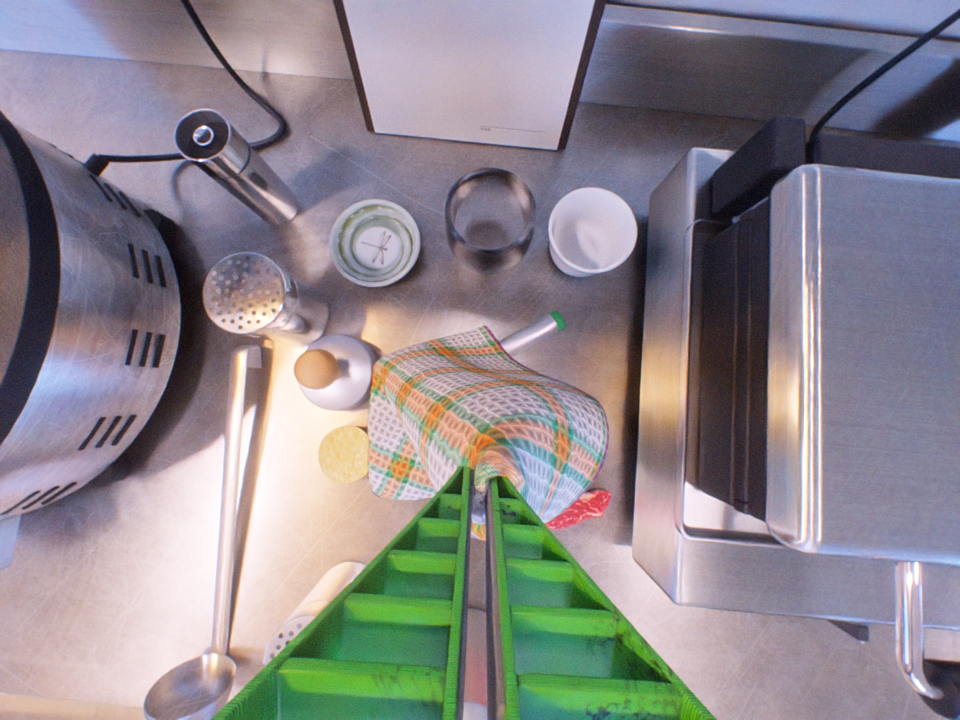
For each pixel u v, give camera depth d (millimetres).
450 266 421
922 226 208
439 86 380
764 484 226
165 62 441
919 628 197
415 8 321
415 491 375
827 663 380
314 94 441
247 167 335
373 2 319
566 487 202
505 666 57
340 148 434
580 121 442
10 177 254
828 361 199
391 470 369
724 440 265
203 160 304
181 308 412
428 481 378
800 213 213
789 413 205
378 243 413
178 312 384
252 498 391
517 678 55
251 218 424
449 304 416
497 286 419
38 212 256
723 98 417
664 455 322
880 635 383
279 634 303
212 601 380
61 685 369
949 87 376
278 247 421
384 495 376
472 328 413
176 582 381
